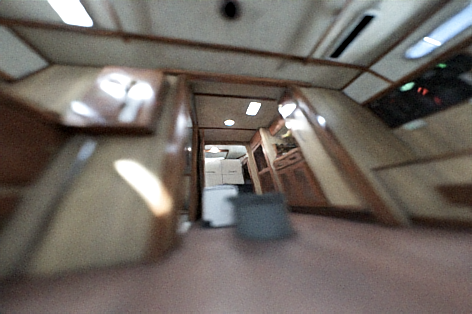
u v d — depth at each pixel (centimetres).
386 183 85.6
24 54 94.1
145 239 53.4
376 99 132.8
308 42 111.0
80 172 64.3
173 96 107.7
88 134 76.7
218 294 29.7
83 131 73.4
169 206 58.9
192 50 111.8
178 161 81.0
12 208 50.3
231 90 156.3
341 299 26.0
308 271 36.0
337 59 124.1
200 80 131.0
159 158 74.6
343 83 151.5
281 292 29.0
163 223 54.6
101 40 99.1
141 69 101.8
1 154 48.1
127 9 85.1
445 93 93.3
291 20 96.7
